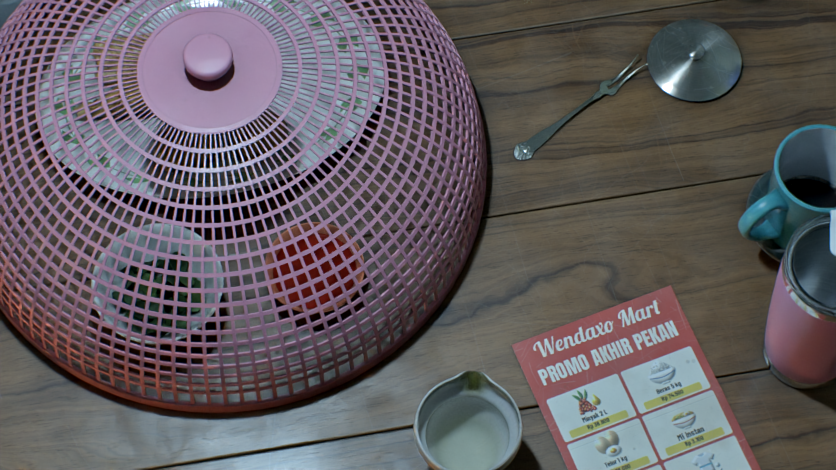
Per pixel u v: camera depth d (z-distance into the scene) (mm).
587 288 1996
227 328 1978
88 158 1868
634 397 1951
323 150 1870
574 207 2029
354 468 1924
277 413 1945
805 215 1932
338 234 1868
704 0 2121
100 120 2049
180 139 1861
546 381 1957
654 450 1931
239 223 1849
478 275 2000
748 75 2087
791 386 1957
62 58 2057
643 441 1934
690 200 2032
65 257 1874
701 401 1949
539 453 1930
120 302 1867
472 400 1907
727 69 2081
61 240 1873
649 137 2059
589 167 2046
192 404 1932
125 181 2007
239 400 1950
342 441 1934
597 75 2086
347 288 1972
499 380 1959
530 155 2048
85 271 1869
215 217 2023
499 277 2000
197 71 1857
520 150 2051
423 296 1944
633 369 1962
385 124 2064
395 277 1999
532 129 2062
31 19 1959
